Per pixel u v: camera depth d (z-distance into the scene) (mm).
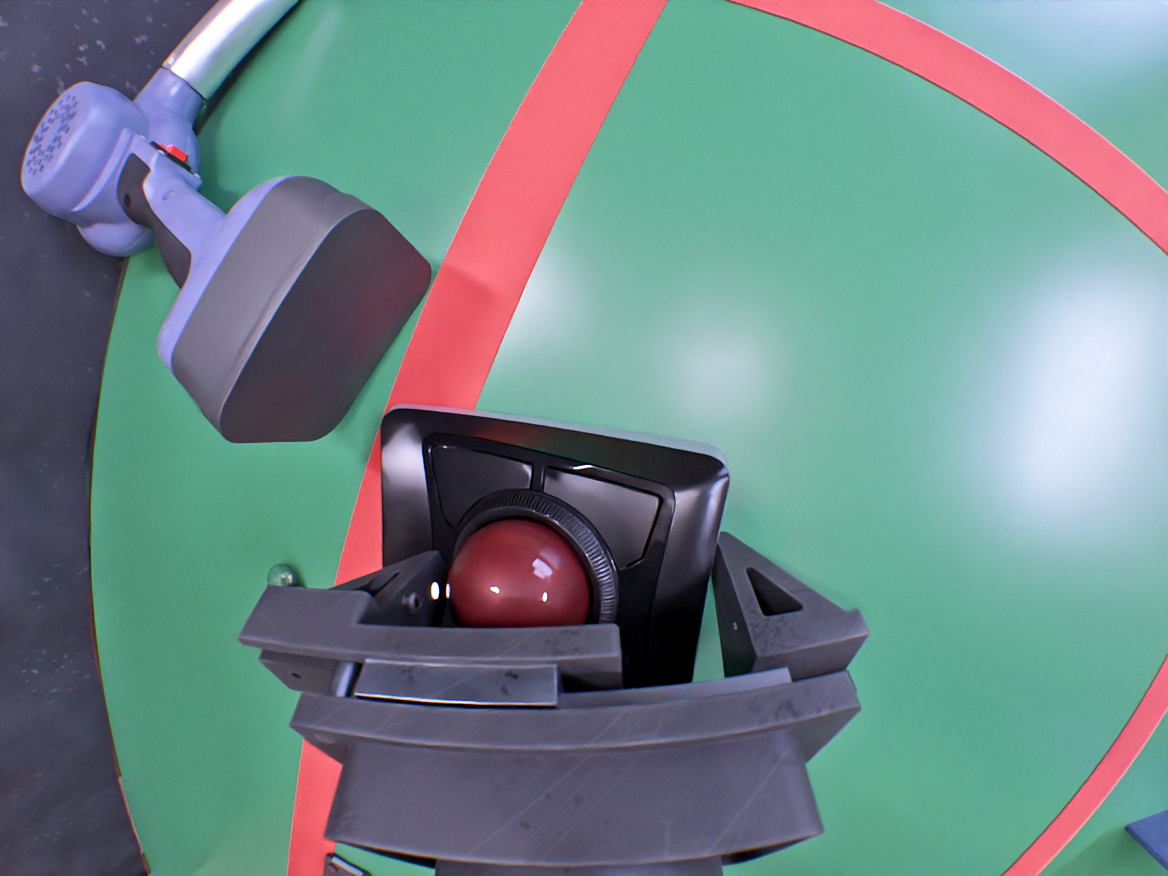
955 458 130
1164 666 102
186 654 207
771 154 138
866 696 138
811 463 140
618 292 150
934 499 132
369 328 142
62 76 113
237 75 184
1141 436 109
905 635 135
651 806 51
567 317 154
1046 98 109
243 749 203
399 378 166
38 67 99
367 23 166
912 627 134
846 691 59
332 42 170
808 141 135
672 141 144
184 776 228
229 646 196
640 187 147
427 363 163
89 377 207
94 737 238
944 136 123
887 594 136
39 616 189
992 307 124
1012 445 125
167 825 253
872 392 136
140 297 202
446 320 161
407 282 145
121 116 116
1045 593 121
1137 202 102
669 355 148
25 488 177
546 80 151
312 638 77
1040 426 122
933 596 132
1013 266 121
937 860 128
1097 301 112
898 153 128
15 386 154
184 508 197
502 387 159
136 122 125
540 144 153
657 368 149
